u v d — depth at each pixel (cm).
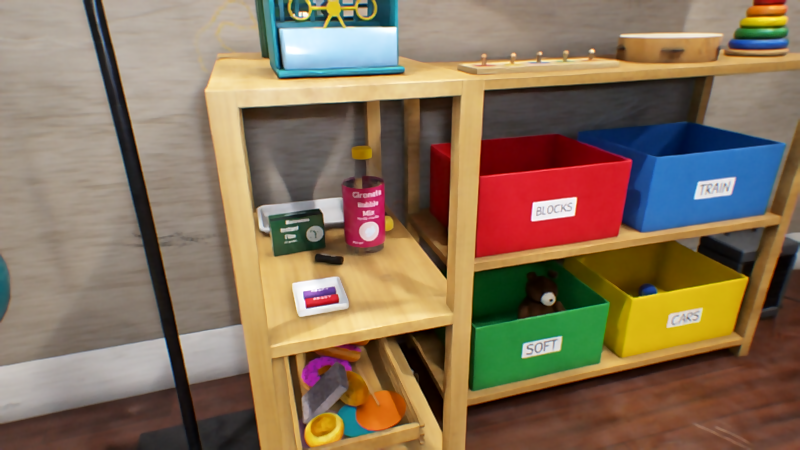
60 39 93.6
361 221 88.1
